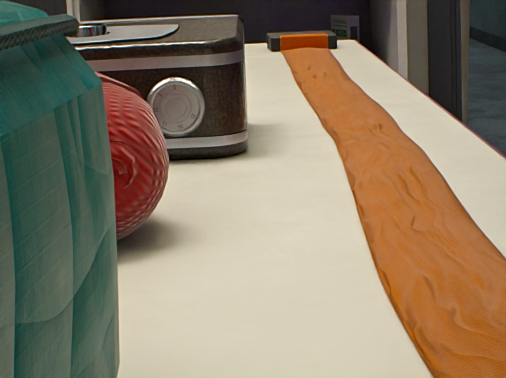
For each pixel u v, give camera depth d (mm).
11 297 149
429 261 322
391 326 286
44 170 167
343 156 504
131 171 359
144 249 370
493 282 301
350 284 323
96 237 195
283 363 265
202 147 515
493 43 6812
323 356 268
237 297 316
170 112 507
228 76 512
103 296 200
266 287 324
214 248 367
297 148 535
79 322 182
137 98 376
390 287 313
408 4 2598
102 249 200
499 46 6659
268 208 419
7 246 149
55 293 169
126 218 365
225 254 360
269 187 454
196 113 507
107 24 585
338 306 304
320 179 465
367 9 2579
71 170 180
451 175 462
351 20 2467
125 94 374
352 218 398
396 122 592
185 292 322
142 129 364
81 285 184
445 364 253
